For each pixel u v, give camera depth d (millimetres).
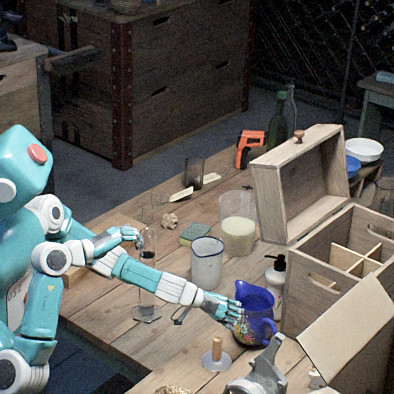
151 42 4257
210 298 1770
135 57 4196
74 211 4051
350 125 5110
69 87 4476
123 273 1835
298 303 1867
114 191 4245
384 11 4710
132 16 4075
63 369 3052
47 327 1382
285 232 1813
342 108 5076
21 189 1468
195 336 2016
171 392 1694
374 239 2009
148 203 2579
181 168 4505
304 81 5462
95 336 2004
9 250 1553
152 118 4495
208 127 4977
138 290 2172
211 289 2179
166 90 4526
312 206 1998
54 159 4534
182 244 2369
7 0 4847
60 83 4513
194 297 1766
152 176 4408
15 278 1594
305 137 1912
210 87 4841
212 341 1908
